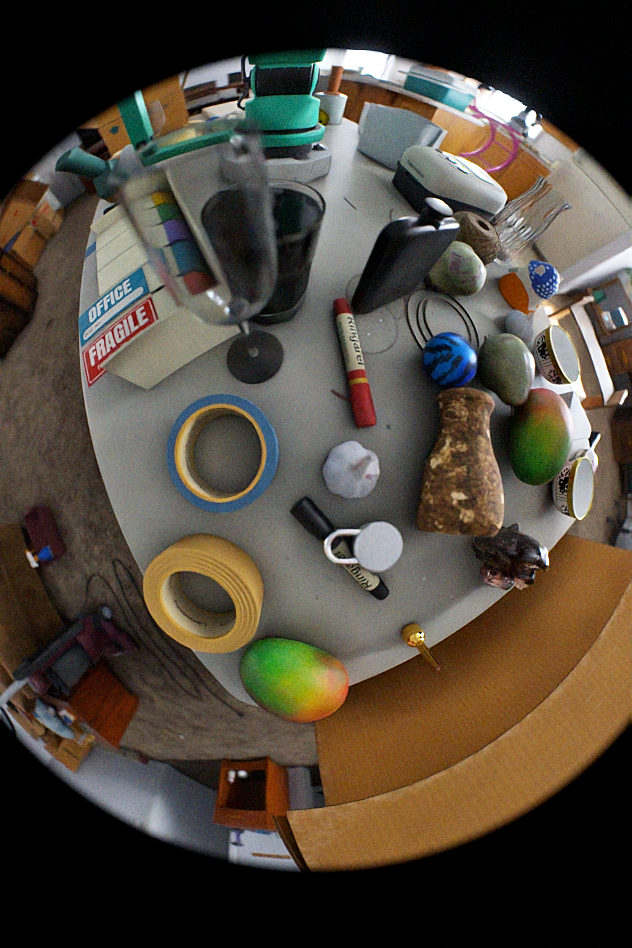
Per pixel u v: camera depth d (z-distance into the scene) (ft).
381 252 0.476
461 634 1.016
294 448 0.796
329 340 0.805
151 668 2.974
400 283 0.661
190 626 0.647
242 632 0.627
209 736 3.044
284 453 0.793
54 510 2.791
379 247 0.467
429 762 0.387
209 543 0.689
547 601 0.824
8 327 1.942
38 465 2.728
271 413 0.788
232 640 0.624
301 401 0.797
